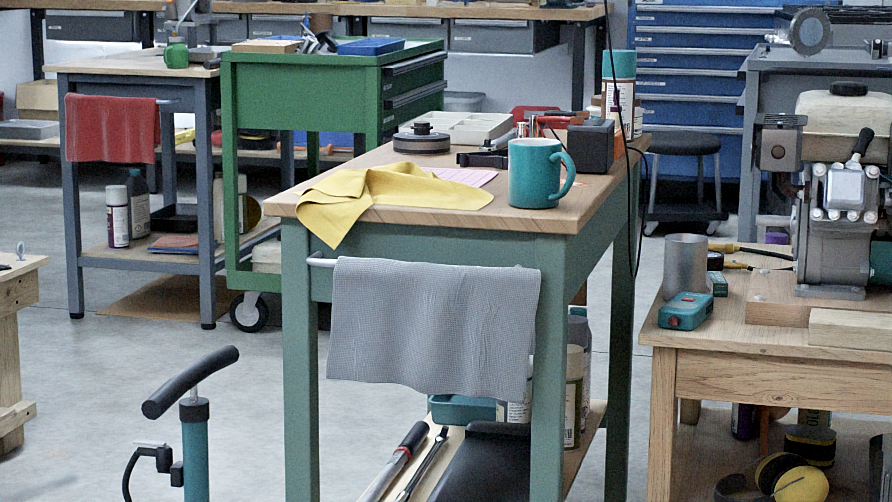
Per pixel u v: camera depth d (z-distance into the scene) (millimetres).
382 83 4051
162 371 3938
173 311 4550
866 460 2667
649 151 5758
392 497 2481
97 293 4788
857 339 2146
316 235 2144
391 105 4069
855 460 2666
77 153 4238
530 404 2727
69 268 4435
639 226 5985
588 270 2336
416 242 2105
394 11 6095
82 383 3827
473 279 2032
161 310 4561
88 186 6821
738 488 2479
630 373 2974
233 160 4166
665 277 2417
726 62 6080
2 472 3190
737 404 2764
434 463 2643
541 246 2049
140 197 4615
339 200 2104
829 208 2162
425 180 2152
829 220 2171
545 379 2090
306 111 4105
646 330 2243
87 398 3703
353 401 3698
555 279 2054
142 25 6454
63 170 4368
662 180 6723
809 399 2200
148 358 4058
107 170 7288
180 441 3395
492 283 2023
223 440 3404
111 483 3131
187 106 4260
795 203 2366
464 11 6017
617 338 2947
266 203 2123
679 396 2252
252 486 3121
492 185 2272
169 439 3408
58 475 3175
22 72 7480
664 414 2264
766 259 2750
